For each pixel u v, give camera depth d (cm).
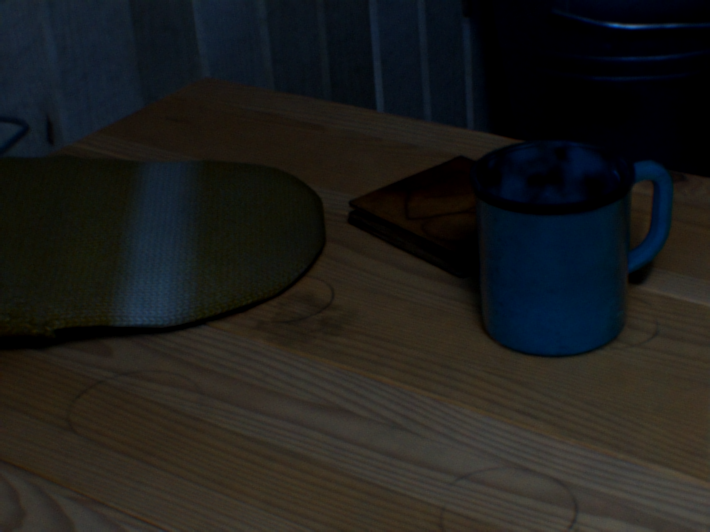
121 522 68.6
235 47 136.1
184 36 130.3
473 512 67.3
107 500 70.3
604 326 78.1
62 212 91.3
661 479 68.5
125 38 125.5
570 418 73.4
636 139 147.3
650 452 70.4
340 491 69.5
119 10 124.3
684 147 148.3
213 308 83.3
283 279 86.2
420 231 89.4
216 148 106.8
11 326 81.1
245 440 73.8
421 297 85.2
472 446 71.9
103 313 81.9
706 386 75.0
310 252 88.3
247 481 70.7
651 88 143.9
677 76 143.2
